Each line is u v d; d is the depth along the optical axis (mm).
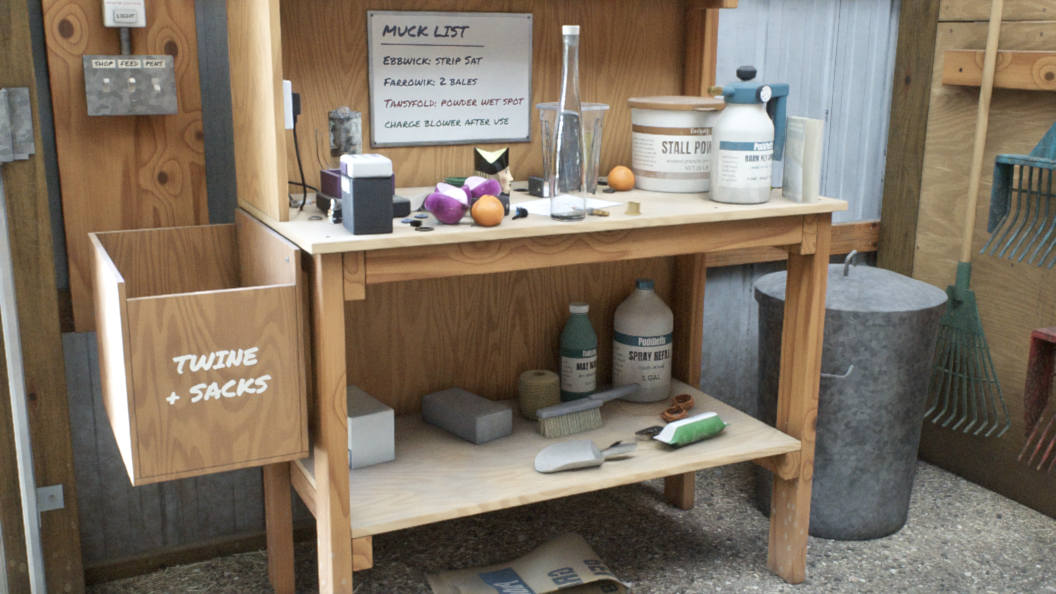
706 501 2878
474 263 1925
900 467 2649
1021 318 2817
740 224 2164
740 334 3165
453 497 2068
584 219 2010
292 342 1851
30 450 2095
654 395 2597
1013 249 2818
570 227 1972
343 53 2262
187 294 1758
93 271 2067
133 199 2253
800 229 2234
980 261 2914
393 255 1854
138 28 2186
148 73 2163
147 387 1761
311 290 1869
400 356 2471
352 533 1938
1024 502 2868
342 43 2256
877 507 2653
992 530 2743
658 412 2538
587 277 2644
